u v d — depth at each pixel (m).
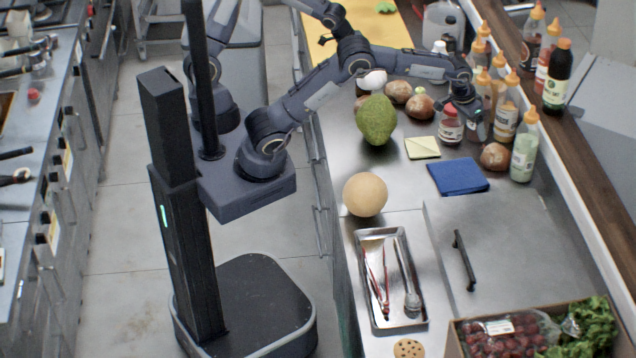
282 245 3.468
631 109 2.720
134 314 3.187
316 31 3.062
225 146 2.417
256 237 3.511
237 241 3.496
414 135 2.565
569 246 2.153
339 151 2.514
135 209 3.679
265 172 2.253
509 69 2.566
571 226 2.165
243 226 3.568
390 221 2.261
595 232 1.969
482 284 1.995
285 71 4.539
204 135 2.328
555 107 2.330
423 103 2.607
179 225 2.384
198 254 2.495
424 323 1.947
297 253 3.427
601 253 1.930
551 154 2.235
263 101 3.815
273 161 2.228
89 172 3.397
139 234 3.549
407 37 3.008
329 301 3.212
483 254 2.076
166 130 2.167
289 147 3.996
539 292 1.963
